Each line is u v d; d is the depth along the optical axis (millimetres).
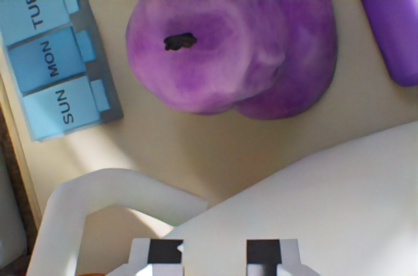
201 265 375
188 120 577
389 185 363
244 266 361
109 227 619
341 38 525
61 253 385
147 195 469
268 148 557
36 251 389
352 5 518
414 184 369
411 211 353
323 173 406
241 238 371
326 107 536
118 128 601
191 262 380
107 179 458
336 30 525
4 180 1670
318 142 543
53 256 381
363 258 344
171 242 276
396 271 343
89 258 631
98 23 592
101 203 452
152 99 585
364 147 457
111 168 469
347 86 529
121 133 600
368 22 516
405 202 355
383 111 522
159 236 603
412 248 346
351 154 445
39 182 637
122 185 465
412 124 495
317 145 543
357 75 525
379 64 518
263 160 560
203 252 378
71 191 432
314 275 257
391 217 349
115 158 606
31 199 642
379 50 517
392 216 350
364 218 350
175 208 469
